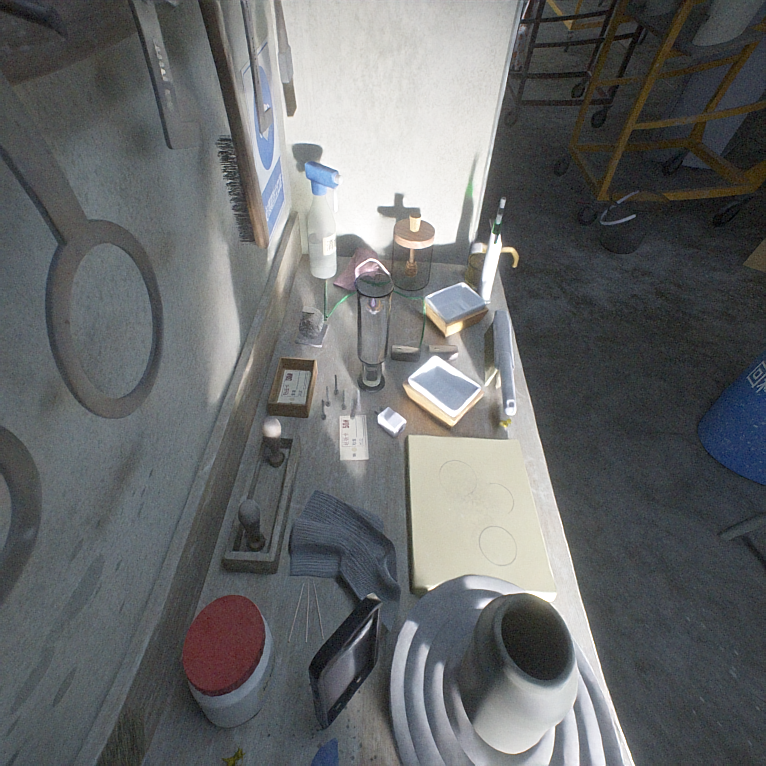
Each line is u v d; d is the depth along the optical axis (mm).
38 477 269
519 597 379
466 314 969
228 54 503
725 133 3507
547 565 631
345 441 782
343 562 633
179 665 556
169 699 536
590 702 460
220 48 492
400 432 796
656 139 3718
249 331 807
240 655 469
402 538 671
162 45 387
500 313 942
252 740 513
